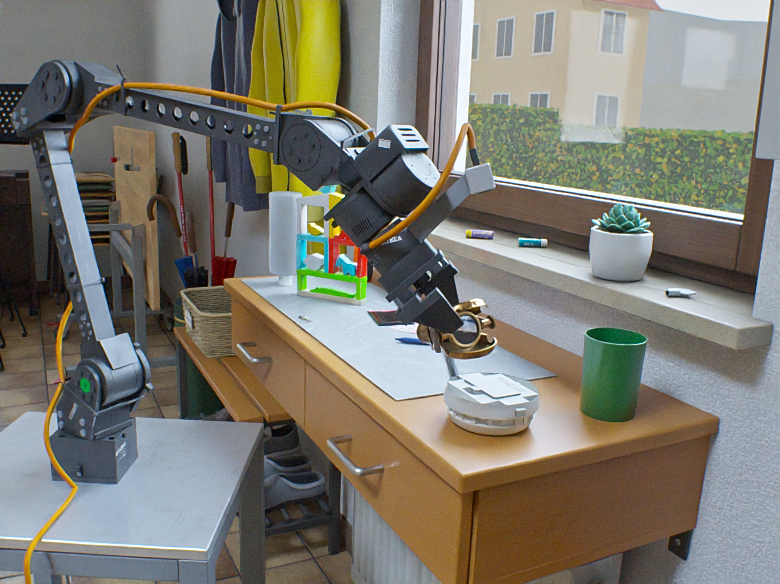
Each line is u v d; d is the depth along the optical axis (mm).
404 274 719
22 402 2886
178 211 3865
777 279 787
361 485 954
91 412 978
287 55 1801
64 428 1020
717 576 883
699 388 893
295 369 1162
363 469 878
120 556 880
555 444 777
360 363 1005
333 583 1841
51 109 913
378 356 1038
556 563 804
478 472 711
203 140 3228
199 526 923
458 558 744
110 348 990
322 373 1020
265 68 1872
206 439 1175
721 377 863
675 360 925
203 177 3274
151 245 2809
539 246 1228
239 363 2124
